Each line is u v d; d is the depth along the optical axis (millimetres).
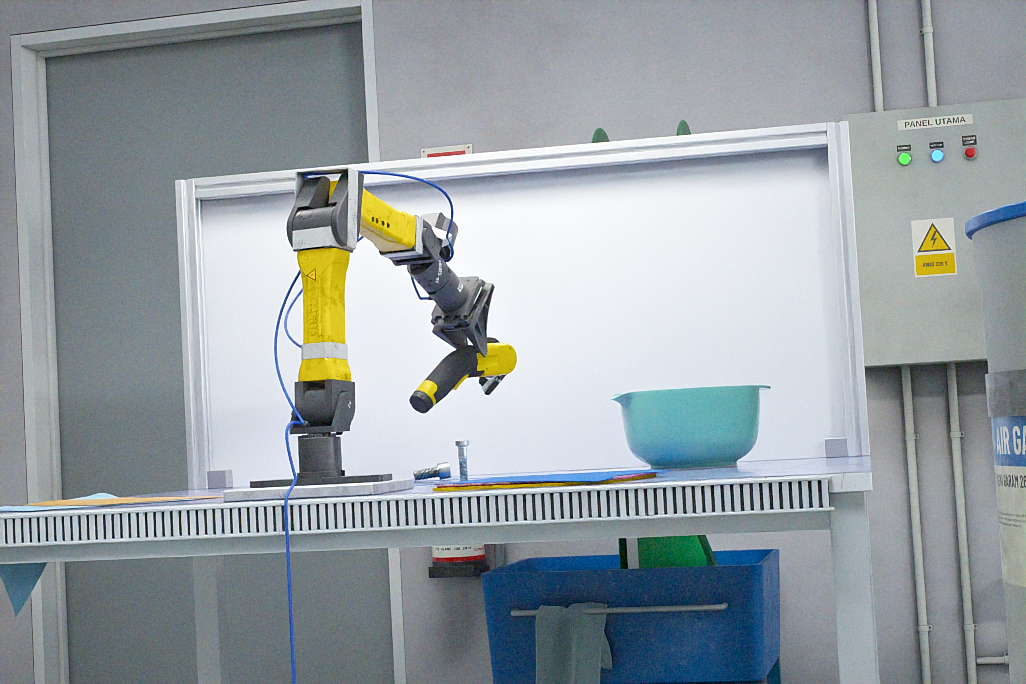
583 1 4149
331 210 2523
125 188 4532
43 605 4426
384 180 3354
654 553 3770
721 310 3250
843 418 3195
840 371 3200
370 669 4315
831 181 3180
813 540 3964
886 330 3779
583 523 2307
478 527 2336
